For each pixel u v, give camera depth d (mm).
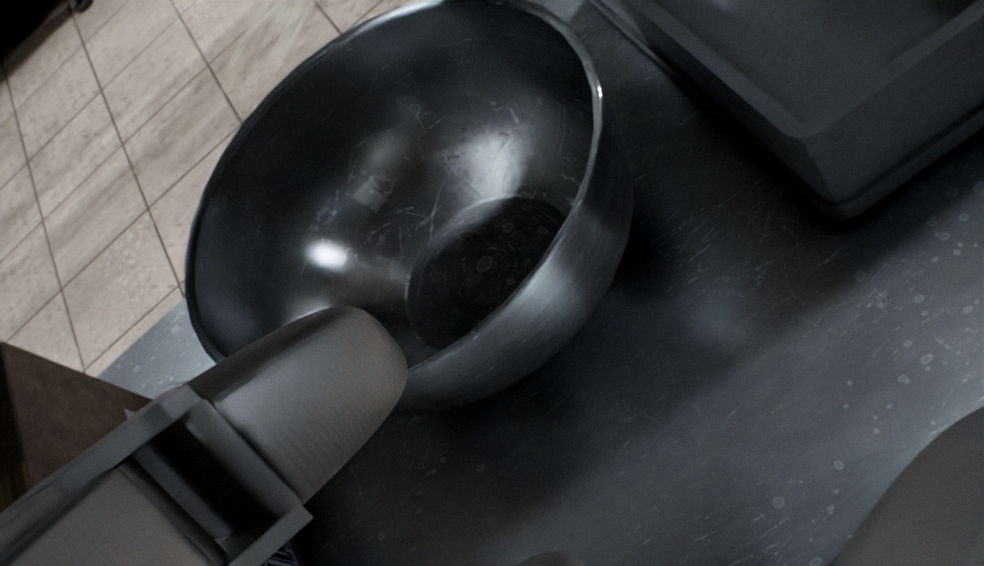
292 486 126
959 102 596
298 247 825
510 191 817
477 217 827
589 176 567
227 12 1576
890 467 582
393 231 847
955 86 581
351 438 133
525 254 785
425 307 817
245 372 126
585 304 633
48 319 1485
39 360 672
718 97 689
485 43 736
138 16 1739
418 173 842
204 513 131
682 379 675
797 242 671
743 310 671
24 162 1741
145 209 1464
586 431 697
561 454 700
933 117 597
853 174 610
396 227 847
